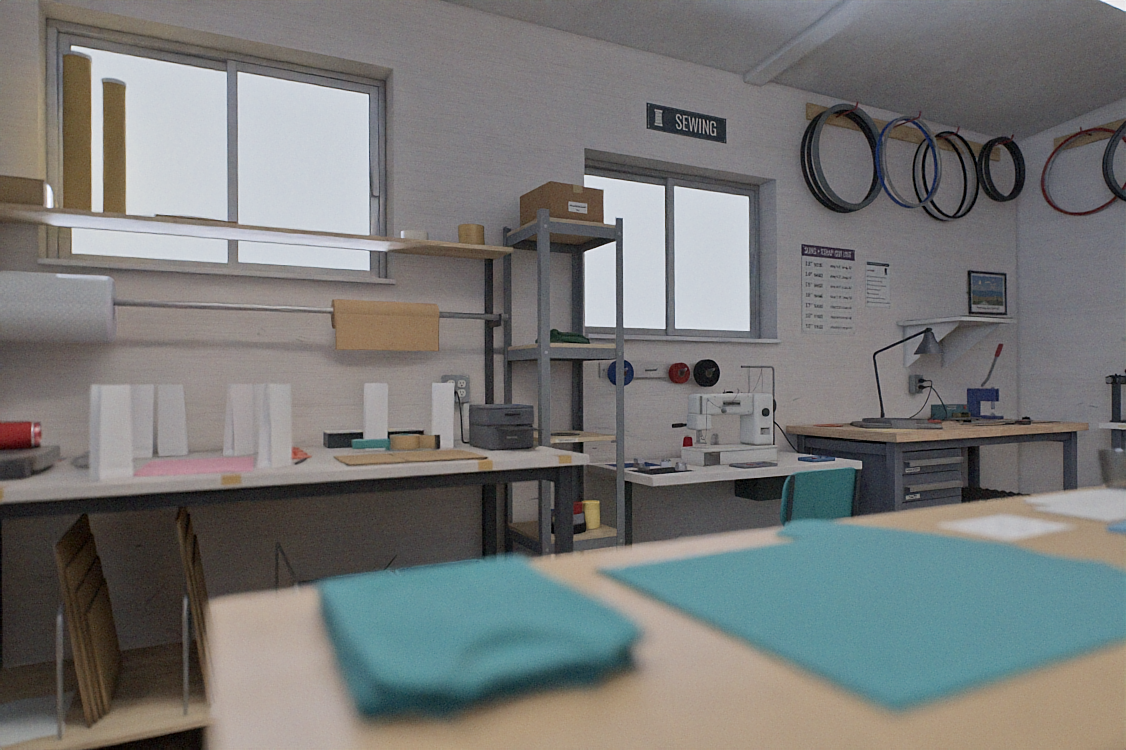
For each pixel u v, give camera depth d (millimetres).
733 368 3762
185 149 2760
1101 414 4444
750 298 3997
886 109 4296
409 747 560
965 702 633
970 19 3416
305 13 2794
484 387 3126
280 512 2744
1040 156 4762
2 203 2158
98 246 2629
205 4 2635
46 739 1840
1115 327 4374
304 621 856
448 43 3059
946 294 4556
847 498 2848
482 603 803
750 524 3809
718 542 1263
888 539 1260
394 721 603
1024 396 4860
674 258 3760
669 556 1164
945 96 4176
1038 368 4778
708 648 763
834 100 4109
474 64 3112
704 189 3853
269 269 2858
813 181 3918
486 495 3022
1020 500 1684
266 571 2721
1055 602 900
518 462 2276
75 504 1784
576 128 3340
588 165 3536
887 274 4304
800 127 3988
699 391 3659
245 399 2447
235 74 2805
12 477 1817
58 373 2426
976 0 3269
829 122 4064
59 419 2426
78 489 1744
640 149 3502
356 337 2681
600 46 3402
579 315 3317
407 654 661
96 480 1820
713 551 1197
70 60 2290
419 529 2991
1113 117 4380
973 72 3919
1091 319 4492
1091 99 4328
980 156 4489
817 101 4048
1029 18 3438
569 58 3325
